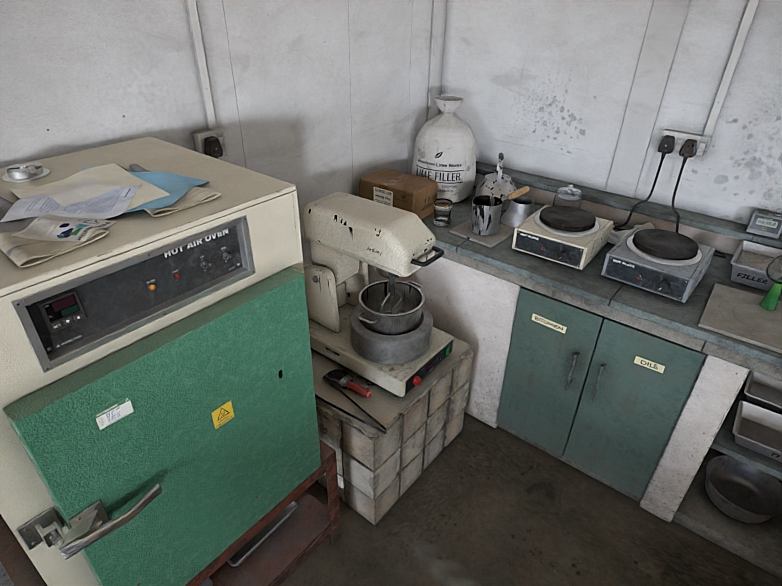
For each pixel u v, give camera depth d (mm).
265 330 1104
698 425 1667
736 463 1965
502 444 2215
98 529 893
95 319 871
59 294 810
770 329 1487
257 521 1335
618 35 1938
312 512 1788
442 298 2161
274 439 1267
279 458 1312
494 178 2229
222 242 1023
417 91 2387
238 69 1627
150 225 913
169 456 1015
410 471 1966
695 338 1541
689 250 1655
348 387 1801
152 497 961
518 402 2108
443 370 1889
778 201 1837
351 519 1901
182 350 948
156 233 886
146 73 1413
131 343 920
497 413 2241
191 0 1423
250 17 1597
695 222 1941
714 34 1756
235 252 1058
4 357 761
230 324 1019
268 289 1079
